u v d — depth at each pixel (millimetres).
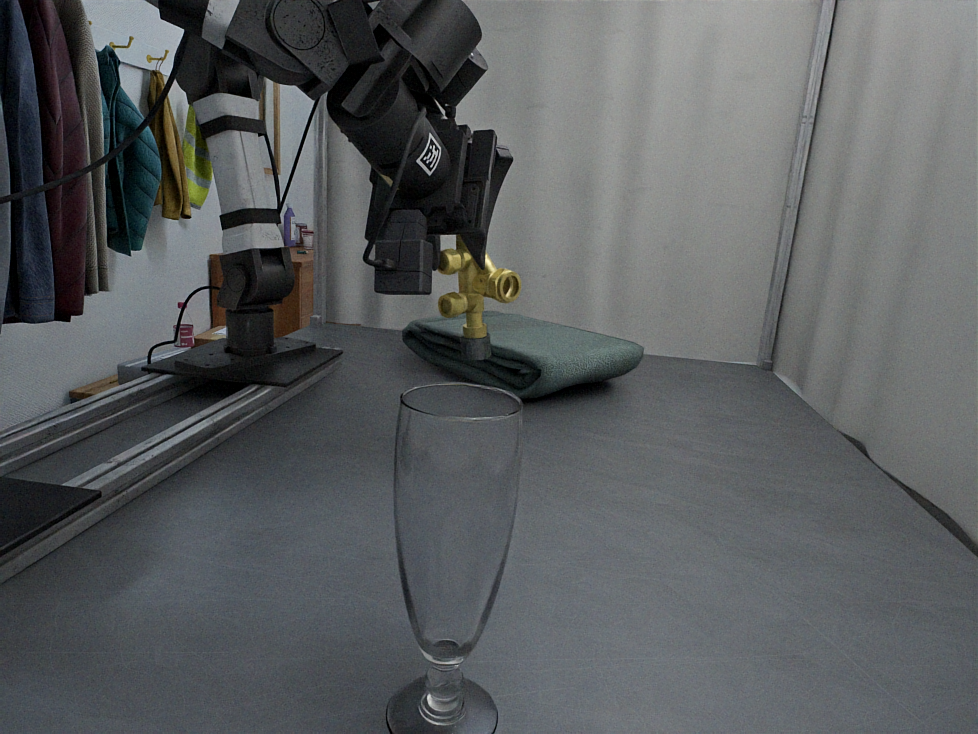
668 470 724
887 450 768
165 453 612
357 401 885
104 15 2037
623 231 1268
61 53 1263
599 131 1226
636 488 671
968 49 688
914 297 742
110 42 2049
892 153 836
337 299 1382
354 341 1235
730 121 1188
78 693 358
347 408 854
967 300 658
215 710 353
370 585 474
